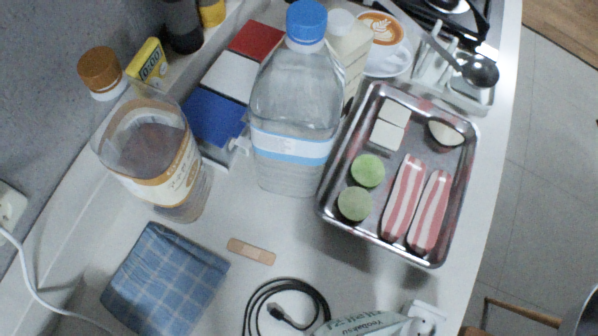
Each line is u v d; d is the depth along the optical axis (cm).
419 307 45.7
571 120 169.7
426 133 60.8
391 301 49.3
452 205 54.8
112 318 45.4
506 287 131.4
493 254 137.0
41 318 39.9
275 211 53.7
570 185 152.9
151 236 50.5
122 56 46.3
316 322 47.6
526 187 150.7
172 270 48.6
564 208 147.5
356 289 49.8
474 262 52.2
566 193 150.9
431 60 60.7
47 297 40.1
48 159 40.3
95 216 45.6
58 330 43.6
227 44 62.2
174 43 51.6
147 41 45.5
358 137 59.5
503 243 139.2
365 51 45.0
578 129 167.7
